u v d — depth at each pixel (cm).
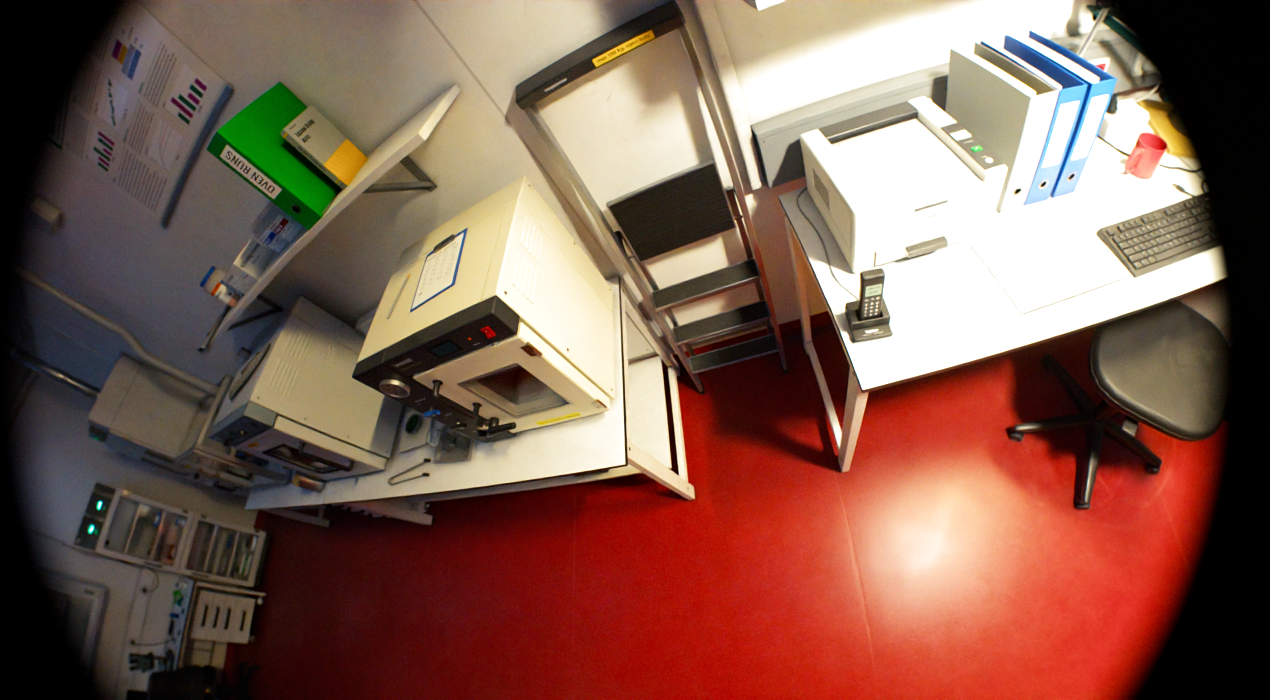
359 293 150.1
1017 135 56.3
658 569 158.9
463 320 78.0
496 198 102.0
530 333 85.0
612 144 102.8
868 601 116.6
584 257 125.1
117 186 86.1
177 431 201.2
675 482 145.8
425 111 82.8
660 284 153.2
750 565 142.8
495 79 85.3
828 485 143.2
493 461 131.8
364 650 209.0
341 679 205.5
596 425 118.8
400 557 233.3
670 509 169.9
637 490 181.9
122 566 218.3
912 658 100.3
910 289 76.8
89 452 217.8
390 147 79.9
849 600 119.9
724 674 126.3
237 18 59.5
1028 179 63.3
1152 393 57.6
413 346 83.8
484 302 77.2
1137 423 62.2
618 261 142.2
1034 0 54.4
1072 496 94.5
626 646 147.8
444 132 96.3
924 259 78.0
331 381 143.1
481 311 76.1
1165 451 78.7
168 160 84.9
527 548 193.6
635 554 166.9
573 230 129.3
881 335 74.6
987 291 67.4
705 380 193.2
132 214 97.6
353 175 88.8
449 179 109.4
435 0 67.5
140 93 64.9
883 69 79.5
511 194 98.3
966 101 67.3
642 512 175.3
